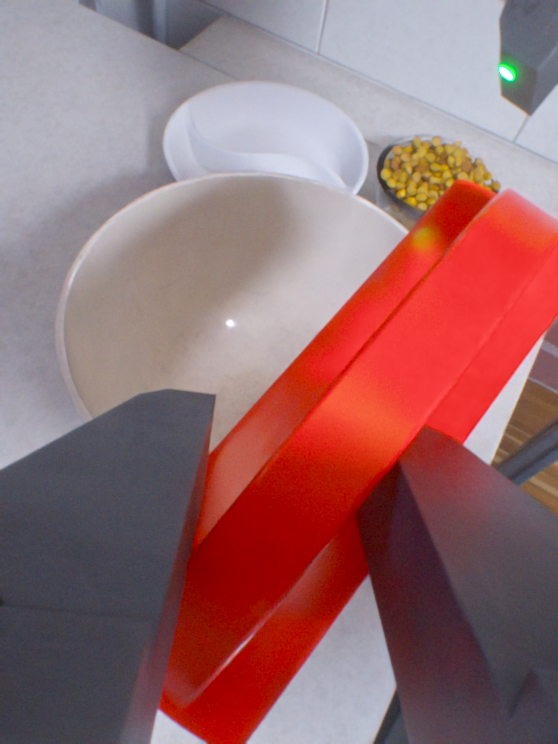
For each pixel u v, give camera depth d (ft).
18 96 1.547
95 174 1.438
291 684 0.934
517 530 0.286
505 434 4.589
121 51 1.688
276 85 1.499
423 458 0.347
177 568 0.247
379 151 1.593
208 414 0.358
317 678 0.942
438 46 1.575
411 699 0.263
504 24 0.423
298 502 0.324
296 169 1.432
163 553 0.227
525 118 1.600
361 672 0.953
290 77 1.713
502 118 1.628
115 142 1.500
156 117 1.564
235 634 0.330
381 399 0.334
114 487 0.267
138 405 0.356
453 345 0.348
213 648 0.338
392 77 1.707
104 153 1.477
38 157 1.445
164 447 0.310
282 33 1.786
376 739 2.875
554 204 1.563
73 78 1.607
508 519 0.295
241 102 1.508
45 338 1.196
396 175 1.316
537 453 2.882
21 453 1.073
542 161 1.646
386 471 0.327
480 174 1.334
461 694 0.214
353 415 0.332
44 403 1.126
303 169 1.428
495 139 1.672
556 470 4.482
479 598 0.231
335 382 0.338
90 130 1.512
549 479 4.438
